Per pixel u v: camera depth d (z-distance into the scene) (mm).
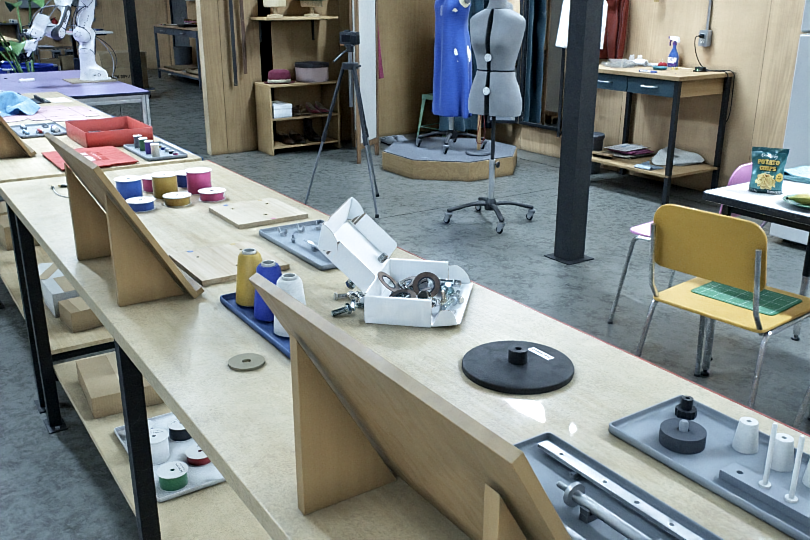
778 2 5381
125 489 2094
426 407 623
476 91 5029
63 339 2997
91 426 2397
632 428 1125
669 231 2623
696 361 3168
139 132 3213
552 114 7290
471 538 896
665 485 1002
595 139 6602
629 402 1205
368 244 1654
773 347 3452
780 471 1024
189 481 2119
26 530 2280
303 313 786
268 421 1151
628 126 6581
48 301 3260
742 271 2466
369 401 809
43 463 2603
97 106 10686
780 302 2710
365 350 699
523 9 7412
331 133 7903
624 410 1182
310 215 2210
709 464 1039
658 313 3817
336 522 932
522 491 566
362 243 1636
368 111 7196
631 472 1029
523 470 547
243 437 1110
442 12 6508
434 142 7236
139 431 1695
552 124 7313
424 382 1266
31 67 7684
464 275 1665
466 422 584
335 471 952
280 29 7525
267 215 2165
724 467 1011
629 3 6402
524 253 4691
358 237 1642
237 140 7587
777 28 5419
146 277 1582
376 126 7408
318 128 8022
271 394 1228
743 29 5626
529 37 7360
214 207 2245
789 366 3277
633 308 3877
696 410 1149
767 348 3443
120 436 2336
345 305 1532
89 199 1813
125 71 11163
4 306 3901
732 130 5839
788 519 931
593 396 1222
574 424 1143
